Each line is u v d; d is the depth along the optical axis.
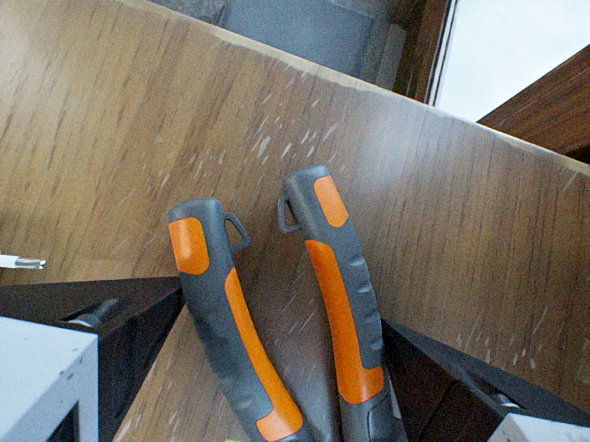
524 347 0.135
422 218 0.138
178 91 0.131
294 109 0.137
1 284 0.110
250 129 0.133
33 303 0.059
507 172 0.148
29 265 0.099
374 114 0.143
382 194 0.137
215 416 0.113
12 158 0.117
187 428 0.111
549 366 0.135
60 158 0.119
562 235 0.147
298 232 0.129
